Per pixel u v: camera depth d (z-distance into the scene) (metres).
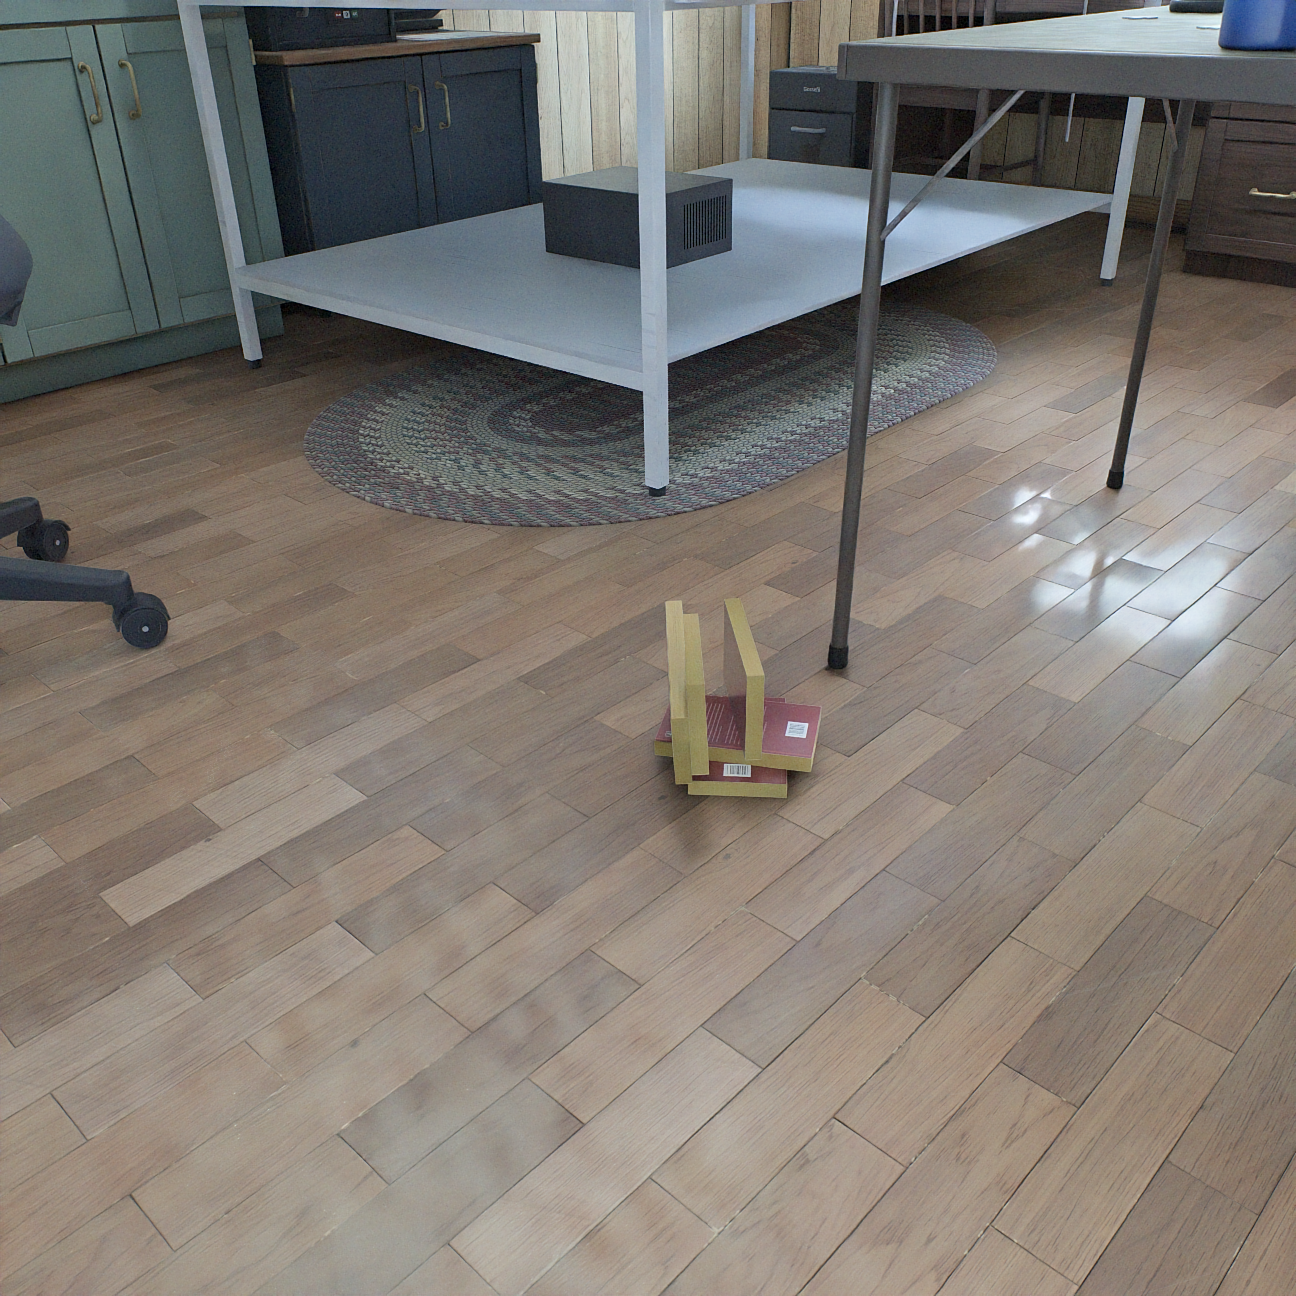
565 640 1.665
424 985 1.115
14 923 1.199
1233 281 3.288
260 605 1.774
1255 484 2.081
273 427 2.440
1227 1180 0.923
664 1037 1.056
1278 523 1.942
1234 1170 0.930
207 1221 0.912
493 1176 0.940
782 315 2.232
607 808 1.338
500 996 1.101
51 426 2.475
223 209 2.610
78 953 1.161
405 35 3.323
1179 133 1.790
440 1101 1.002
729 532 1.958
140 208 2.606
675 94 4.349
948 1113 0.981
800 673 1.576
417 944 1.161
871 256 1.324
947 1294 0.850
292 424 2.454
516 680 1.577
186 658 1.644
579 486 2.129
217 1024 1.080
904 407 2.450
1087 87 1.077
